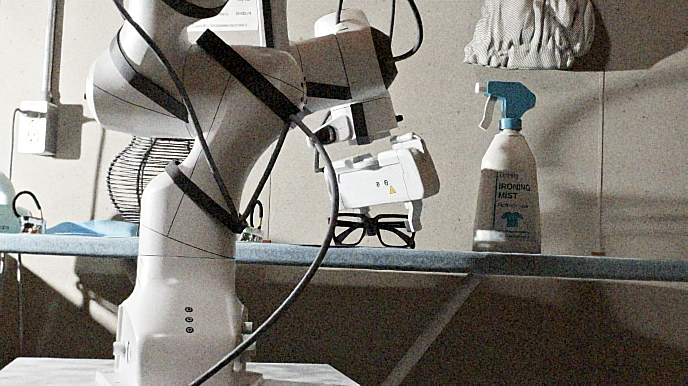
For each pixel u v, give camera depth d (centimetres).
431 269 122.9
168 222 99.9
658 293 157.4
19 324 174.0
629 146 160.4
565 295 160.9
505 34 158.7
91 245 134.1
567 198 162.1
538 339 161.3
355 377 168.1
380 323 167.9
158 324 93.4
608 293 159.3
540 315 161.6
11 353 184.3
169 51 100.0
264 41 114.8
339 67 117.2
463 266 121.8
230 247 103.1
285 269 172.7
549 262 122.2
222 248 101.8
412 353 142.7
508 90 137.2
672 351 156.2
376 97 127.3
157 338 92.0
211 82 100.5
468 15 168.7
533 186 135.5
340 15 125.8
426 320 166.0
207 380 91.7
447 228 166.5
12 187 170.6
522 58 159.6
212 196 100.8
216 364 86.5
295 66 103.1
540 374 160.8
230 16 179.1
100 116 104.3
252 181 175.6
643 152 159.8
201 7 96.1
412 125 169.4
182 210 99.9
